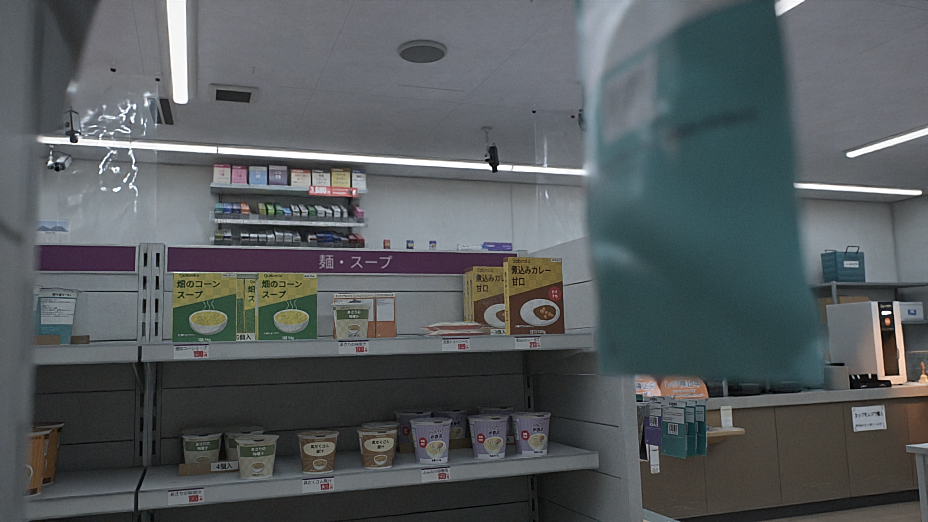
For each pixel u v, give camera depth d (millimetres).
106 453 1537
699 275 220
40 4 278
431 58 3840
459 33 3610
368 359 1747
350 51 3787
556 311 1602
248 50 3738
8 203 235
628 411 1489
